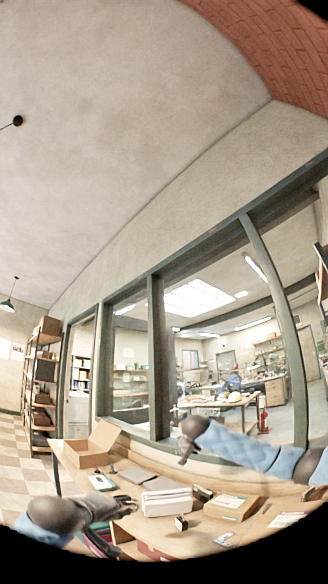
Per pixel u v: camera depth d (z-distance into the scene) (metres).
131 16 0.333
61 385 1.798
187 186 1.221
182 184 1.285
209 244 0.932
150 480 0.383
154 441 0.588
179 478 0.371
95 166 1.305
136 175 1.397
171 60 0.633
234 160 0.912
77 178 1.383
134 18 0.350
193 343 7.342
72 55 0.543
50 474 0.768
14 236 1.920
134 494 0.273
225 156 0.991
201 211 1.006
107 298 1.550
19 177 1.280
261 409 2.900
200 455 0.406
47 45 0.419
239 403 1.931
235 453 0.179
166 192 1.438
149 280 1.154
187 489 0.228
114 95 0.845
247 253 2.301
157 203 1.490
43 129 0.973
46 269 2.571
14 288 3.198
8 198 1.446
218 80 0.717
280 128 0.661
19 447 1.096
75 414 1.806
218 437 0.223
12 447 1.012
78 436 1.585
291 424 1.476
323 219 1.383
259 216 0.753
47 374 1.882
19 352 3.148
